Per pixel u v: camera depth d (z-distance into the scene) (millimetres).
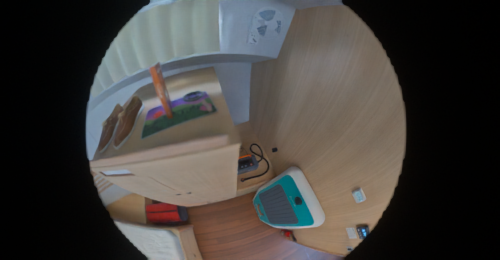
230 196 1073
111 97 383
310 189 529
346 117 313
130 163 176
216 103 402
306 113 545
